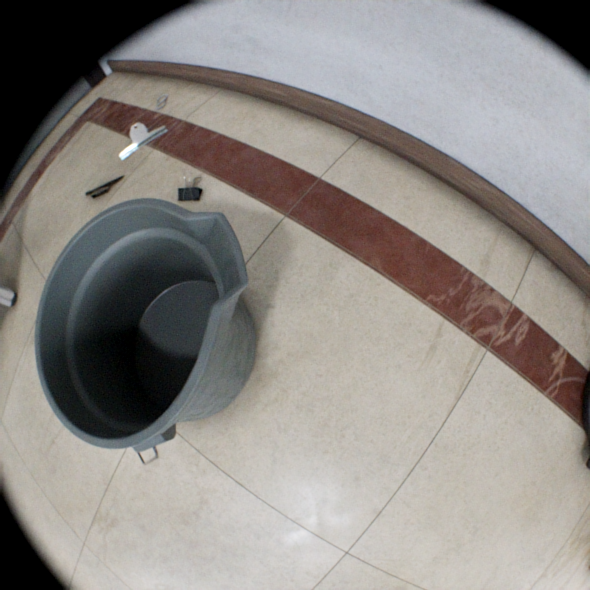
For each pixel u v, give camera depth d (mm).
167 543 501
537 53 234
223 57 556
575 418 541
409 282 582
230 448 536
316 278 583
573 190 408
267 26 415
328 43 417
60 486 509
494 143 448
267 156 629
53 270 318
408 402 549
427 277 584
